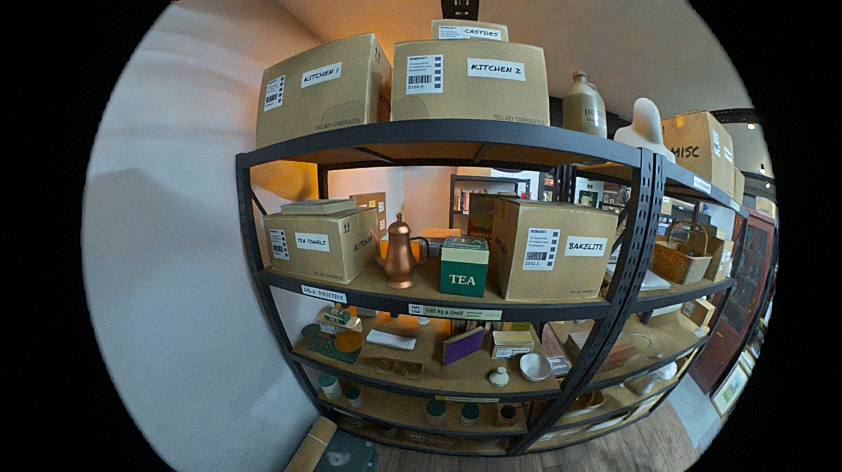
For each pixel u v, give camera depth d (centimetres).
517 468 73.7
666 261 53.2
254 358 62.0
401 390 68.2
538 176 290.3
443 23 40.2
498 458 85.6
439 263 82.3
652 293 44.9
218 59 28.9
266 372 66.9
